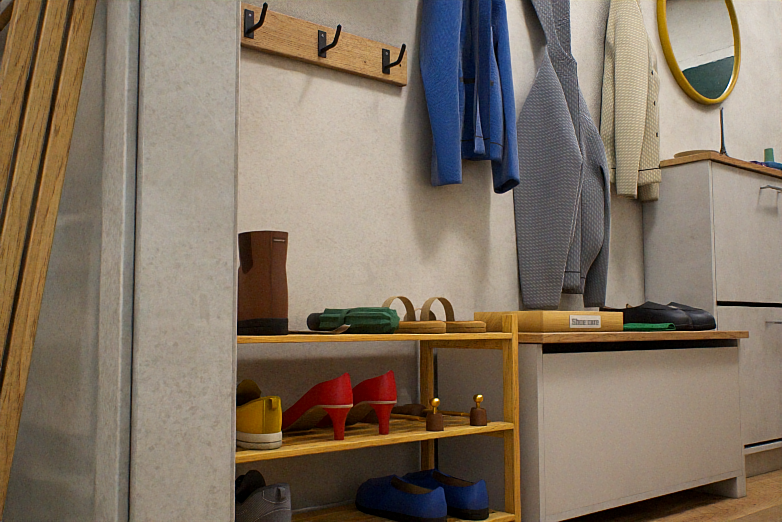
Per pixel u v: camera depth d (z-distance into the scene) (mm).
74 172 932
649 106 2413
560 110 2154
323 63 1769
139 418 748
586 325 1869
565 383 1740
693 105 2834
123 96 777
